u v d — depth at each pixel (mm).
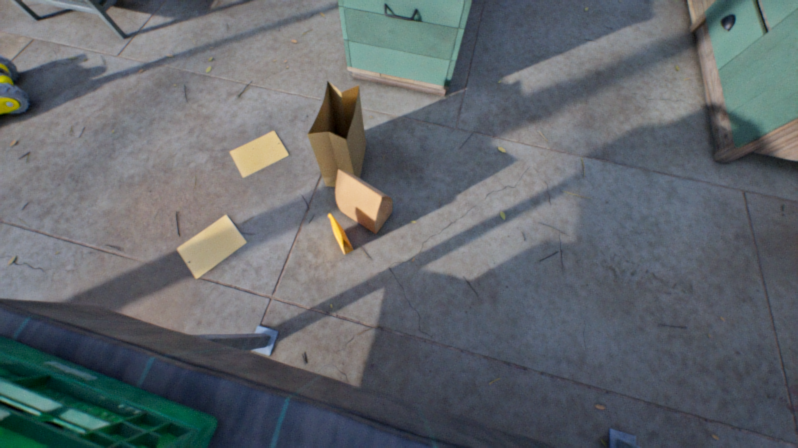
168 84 1473
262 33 1619
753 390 983
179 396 296
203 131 1366
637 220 1213
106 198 1232
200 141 1345
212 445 281
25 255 1137
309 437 281
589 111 1429
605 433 934
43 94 1442
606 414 953
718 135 1353
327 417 287
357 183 968
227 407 291
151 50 1563
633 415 953
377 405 363
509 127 1389
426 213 1218
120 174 1276
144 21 1649
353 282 1108
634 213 1225
